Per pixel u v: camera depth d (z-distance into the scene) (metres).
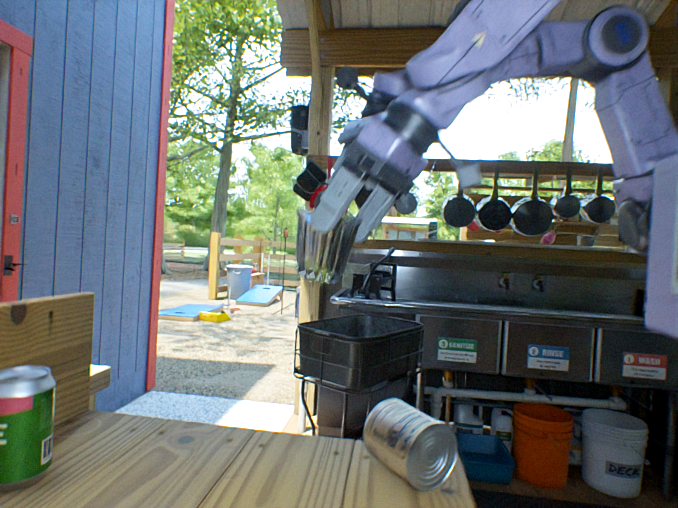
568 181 2.758
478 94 0.455
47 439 0.492
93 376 0.757
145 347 3.267
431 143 0.490
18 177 2.069
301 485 0.513
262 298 8.393
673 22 2.819
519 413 2.345
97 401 2.763
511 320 2.220
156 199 3.283
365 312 3.103
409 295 2.856
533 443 2.275
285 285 11.362
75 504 0.454
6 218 2.018
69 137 2.399
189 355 4.458
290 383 3.741
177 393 3.345
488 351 2.278
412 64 0.459
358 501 0.487
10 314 0.545
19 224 2.089
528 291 2.758
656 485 2.353
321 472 0.545
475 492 2.173
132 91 2.944
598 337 2.212
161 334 5.344
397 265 2.870
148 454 0.566
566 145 12.743
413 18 3.235
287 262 27.697
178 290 9.980
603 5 2.994
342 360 1.667
